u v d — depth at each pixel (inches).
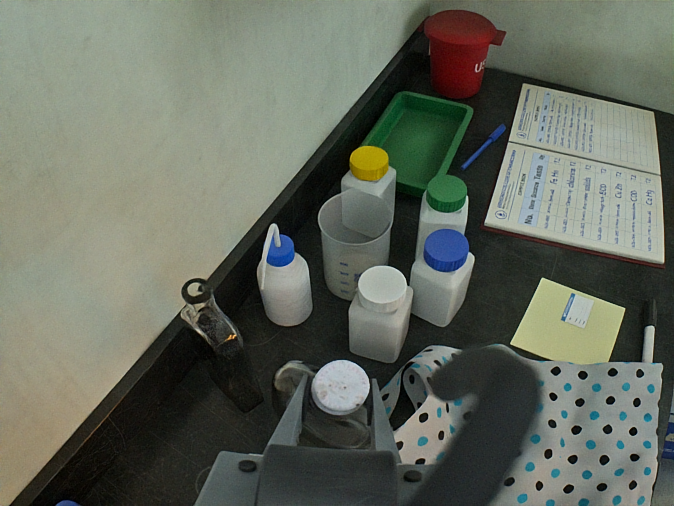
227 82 22.28
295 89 27.80
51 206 15.01
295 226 29.95
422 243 27.04
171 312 22.04
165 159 19.75
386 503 4.49
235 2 21.42
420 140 36.69
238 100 23.34
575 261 26.96
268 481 4.73
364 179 27.97
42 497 14.34
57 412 16.08
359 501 4.52
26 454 14.53
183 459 18.99
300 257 24.45
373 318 21.39
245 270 25.81
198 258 23.17
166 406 21.28
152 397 20.49
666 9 35.47
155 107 18.62
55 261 15.46
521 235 28.92
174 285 21.88
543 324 23.80
